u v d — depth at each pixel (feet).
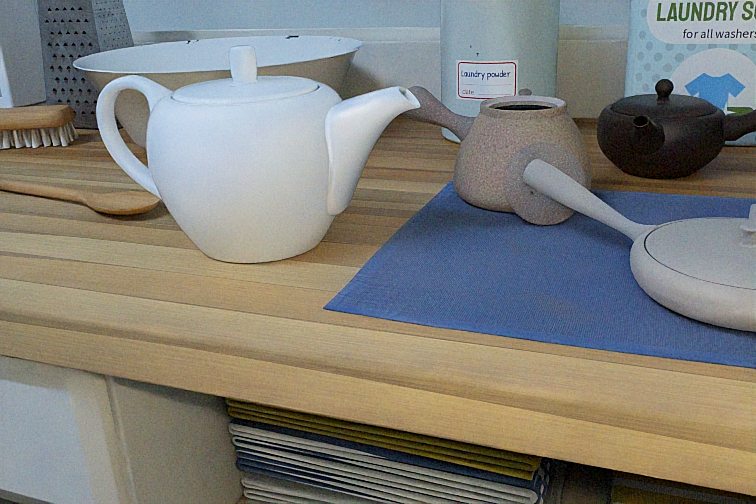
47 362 1.527
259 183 1.519
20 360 1.656
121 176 2.427
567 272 1.542
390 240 1.756
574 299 1.422
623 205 1.920
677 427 1.078
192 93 1.593
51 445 1.705
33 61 3.502
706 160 2.071
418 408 1.231
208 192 1.532
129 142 2.897
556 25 2.498
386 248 1.709
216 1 3.401
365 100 1.568
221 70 2.268
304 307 1.449
